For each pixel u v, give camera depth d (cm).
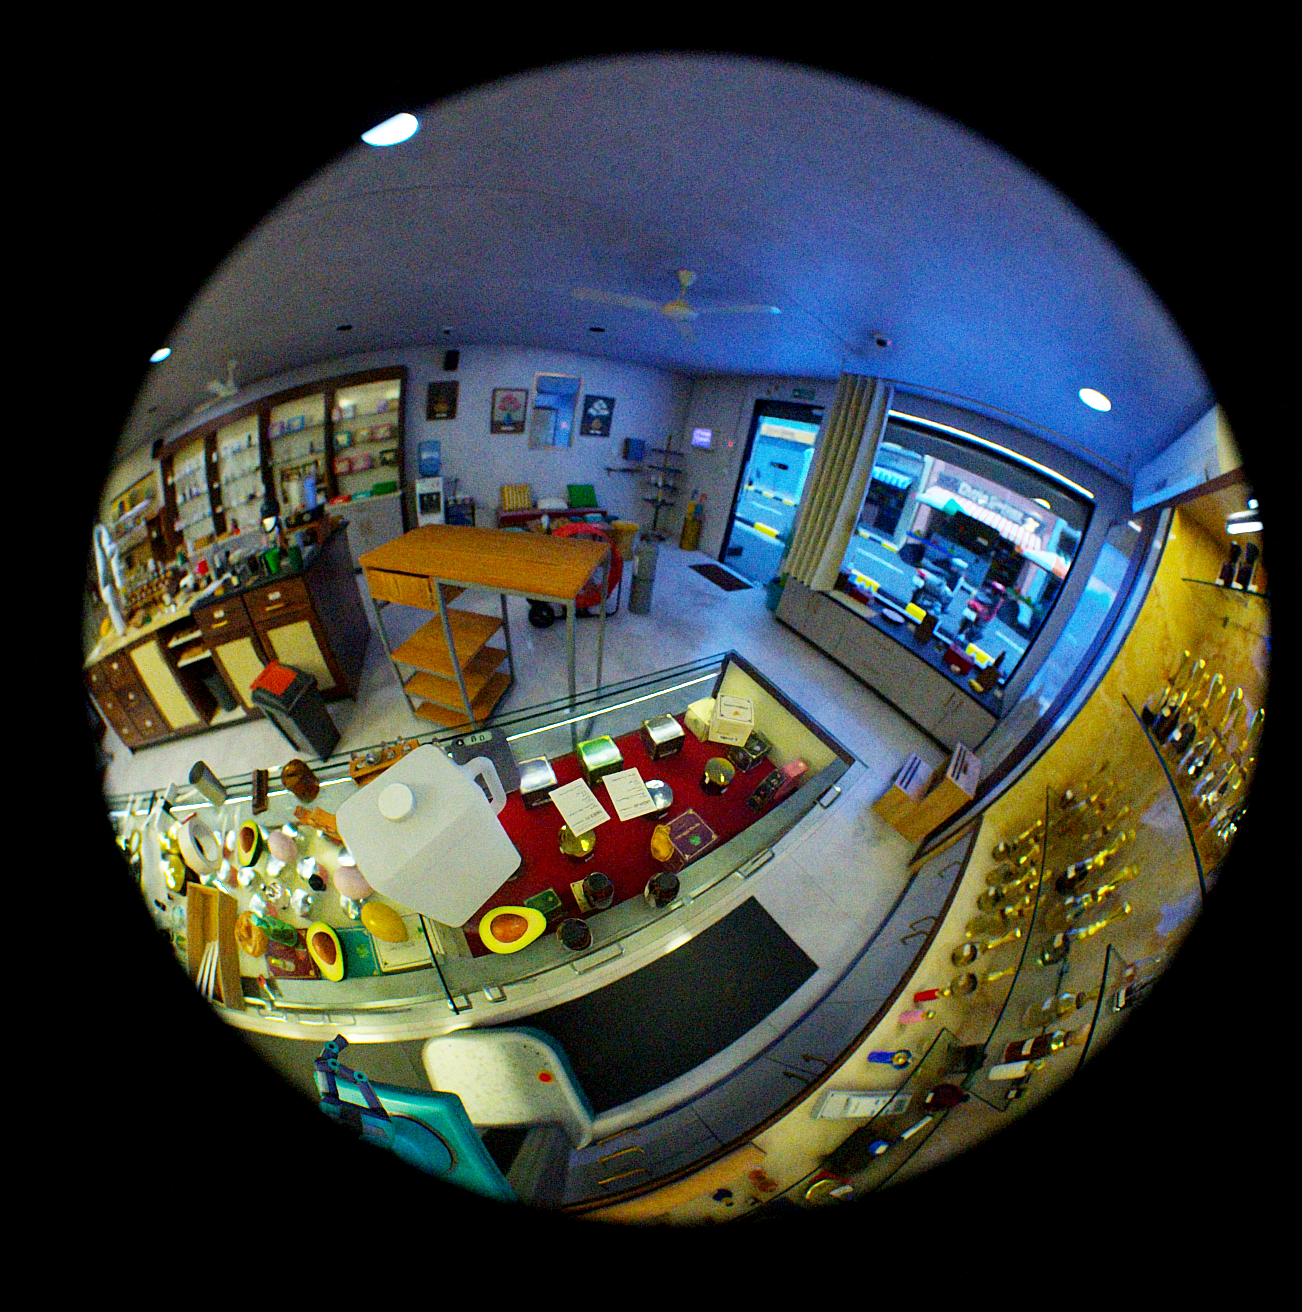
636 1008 66.3
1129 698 38.2
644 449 430.4
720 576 398.7
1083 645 74.2
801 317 135.0
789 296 112.8
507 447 326.8
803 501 319.8
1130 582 42.3
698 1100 31.3
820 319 129.4
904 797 137.9
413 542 114.0
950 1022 25.3
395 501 249.8
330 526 131.3
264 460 126.9
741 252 80.2
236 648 72.0
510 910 33.3
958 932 50.9
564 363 298.5
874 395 167.9
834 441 208.6
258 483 139.0
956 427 171.6
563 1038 50.6
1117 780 36.1
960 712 182.8
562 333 227.0
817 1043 40.7
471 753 56.2
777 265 84.8
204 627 50.9
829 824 145.2
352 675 144.5
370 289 61.2
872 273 65.8
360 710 139.0
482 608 252.8
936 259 38.0
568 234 69.3
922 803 129.1
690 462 449.0
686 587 354.3
